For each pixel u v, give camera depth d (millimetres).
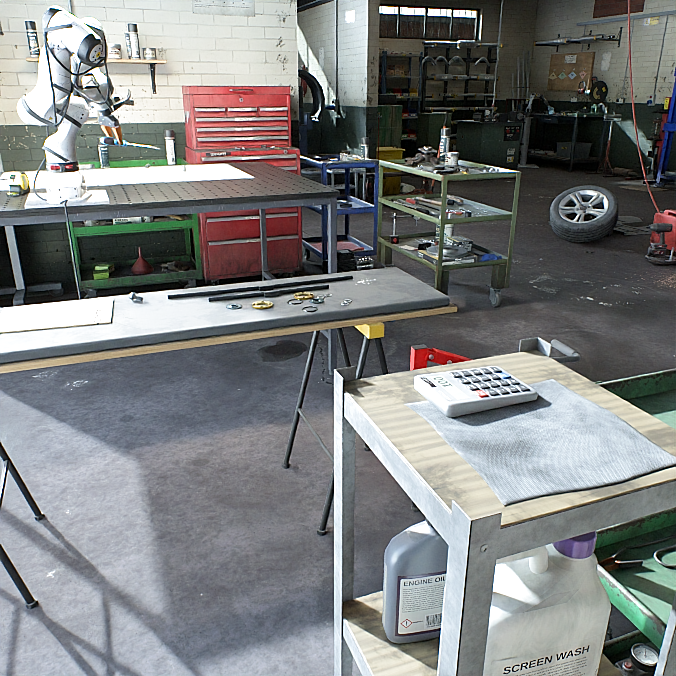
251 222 4188
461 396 837
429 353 2286
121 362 3301
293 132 4594
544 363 986
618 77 10353
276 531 2046
